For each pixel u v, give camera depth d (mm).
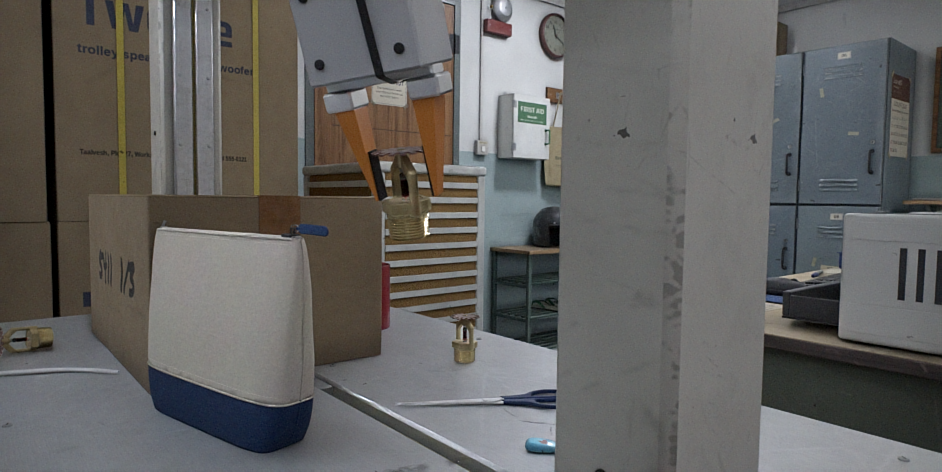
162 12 948
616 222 292
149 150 1183
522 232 3700
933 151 3260
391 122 3061
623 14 285
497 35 3473
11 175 1047
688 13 265
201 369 507
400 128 3097
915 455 480
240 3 1278
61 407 565
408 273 1736
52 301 1097
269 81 1325
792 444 498
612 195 293
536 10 3671
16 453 464
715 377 296
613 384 296
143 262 609
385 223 1678
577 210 310
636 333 285
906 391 809
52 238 1179
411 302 1748
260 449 467
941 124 3236
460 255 1855
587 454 310
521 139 3465
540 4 3689
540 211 3597
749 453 324
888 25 3416
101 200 784
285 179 1360
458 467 448
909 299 803
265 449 466
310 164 2792
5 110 1037
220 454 466
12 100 1042
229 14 1265
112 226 729
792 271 3421
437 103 349
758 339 324
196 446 480
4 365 702
